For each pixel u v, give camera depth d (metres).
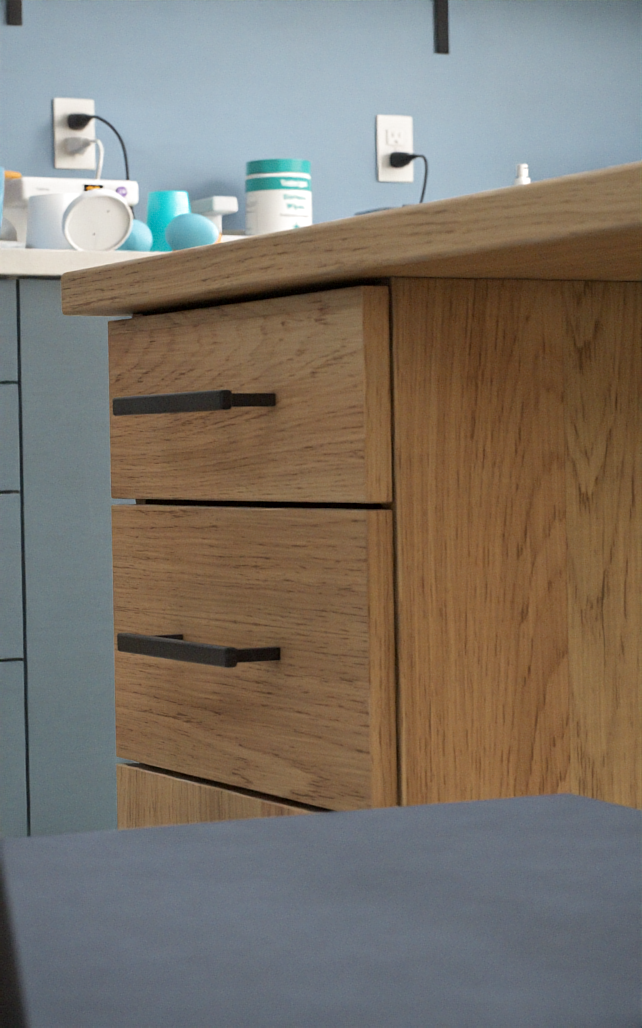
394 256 1.308
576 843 1.005
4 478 3.439
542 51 4.511
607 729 1.458
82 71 4.096
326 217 4.307
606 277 1.432
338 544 1.414
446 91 4.418
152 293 1.580
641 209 1.112
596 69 4.565
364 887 0.912
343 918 0.852
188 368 1.585
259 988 0.743
